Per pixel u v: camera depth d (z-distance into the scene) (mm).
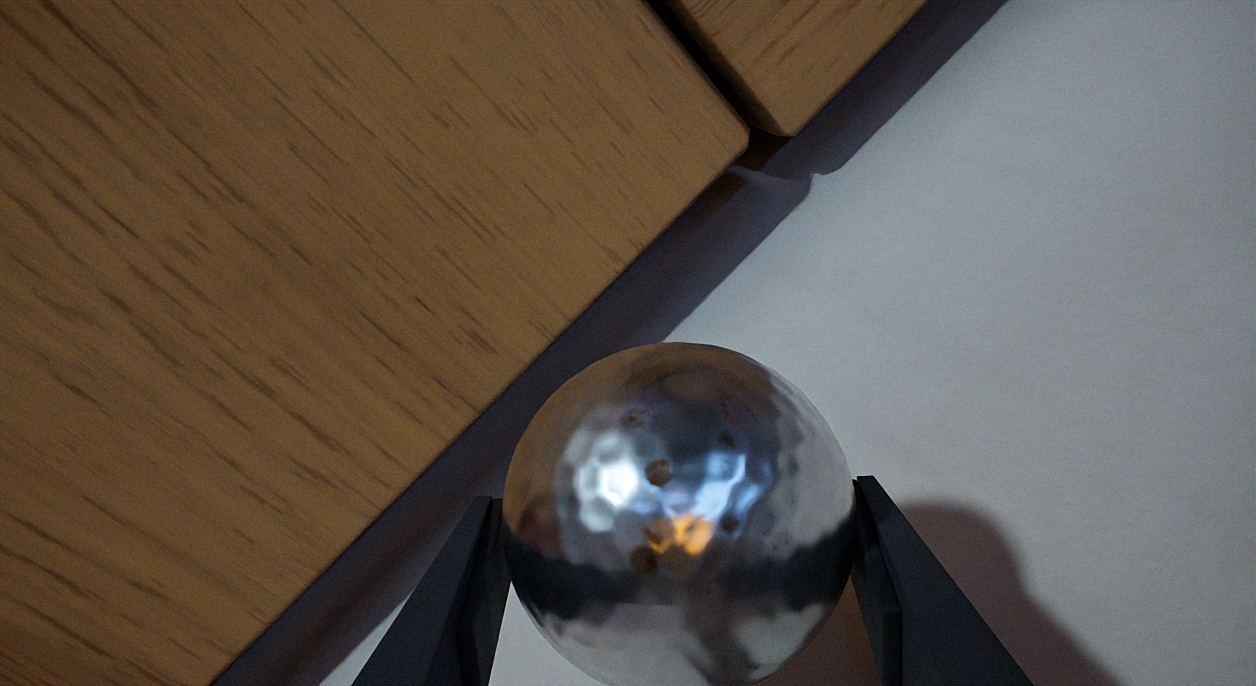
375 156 240
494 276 256
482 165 247
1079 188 220
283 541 261
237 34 225
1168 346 185
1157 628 157
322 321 247
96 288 232
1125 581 164
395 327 253
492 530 158
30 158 221
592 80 248
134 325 236
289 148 234
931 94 273
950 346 216
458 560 147
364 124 237
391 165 241
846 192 270
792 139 301
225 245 237
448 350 258
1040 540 177
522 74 243
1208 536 161
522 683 234
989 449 194
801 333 247
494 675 241
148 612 257
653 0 261
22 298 229
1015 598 174
